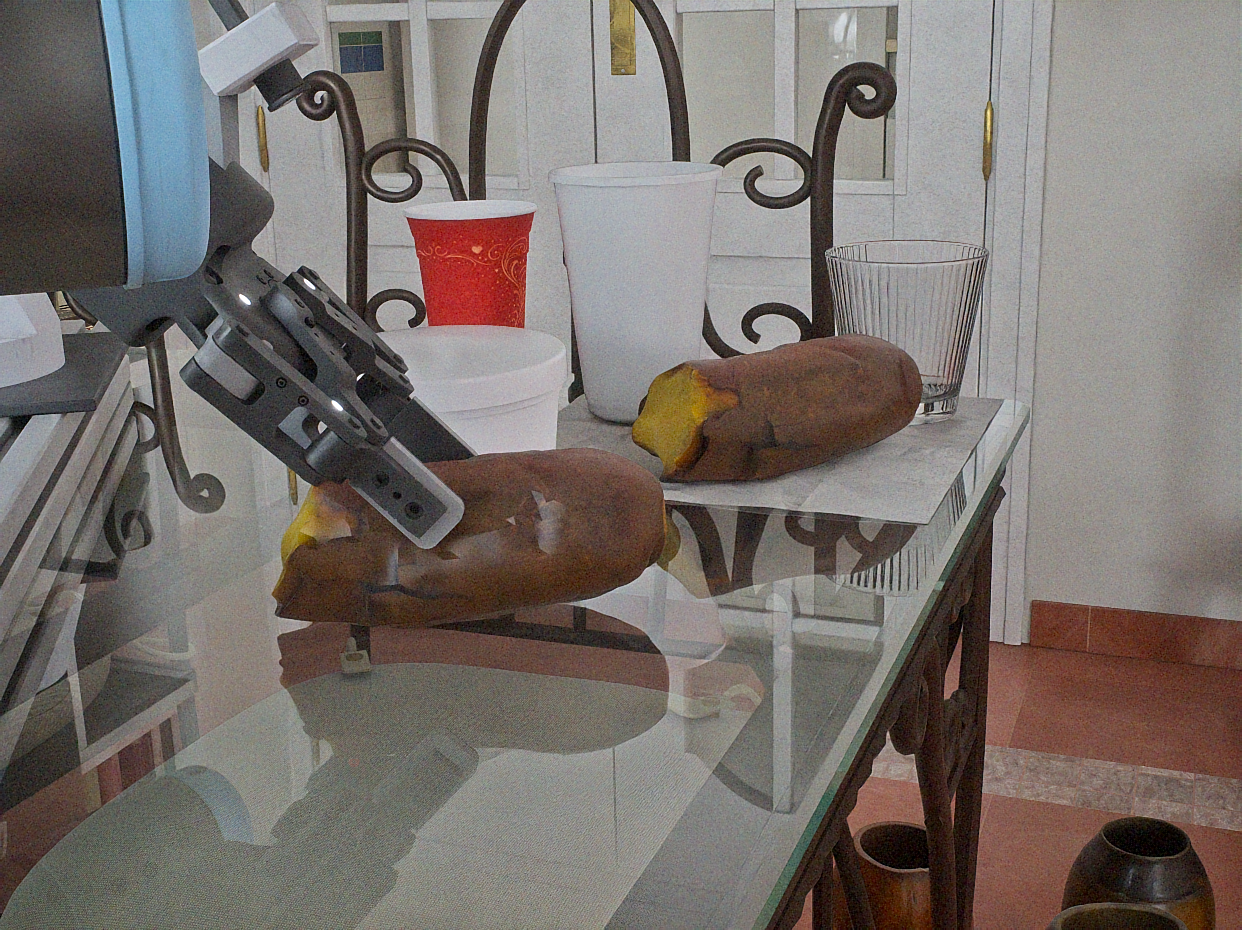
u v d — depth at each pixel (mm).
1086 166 2244
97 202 353
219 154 541
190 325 530
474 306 912
